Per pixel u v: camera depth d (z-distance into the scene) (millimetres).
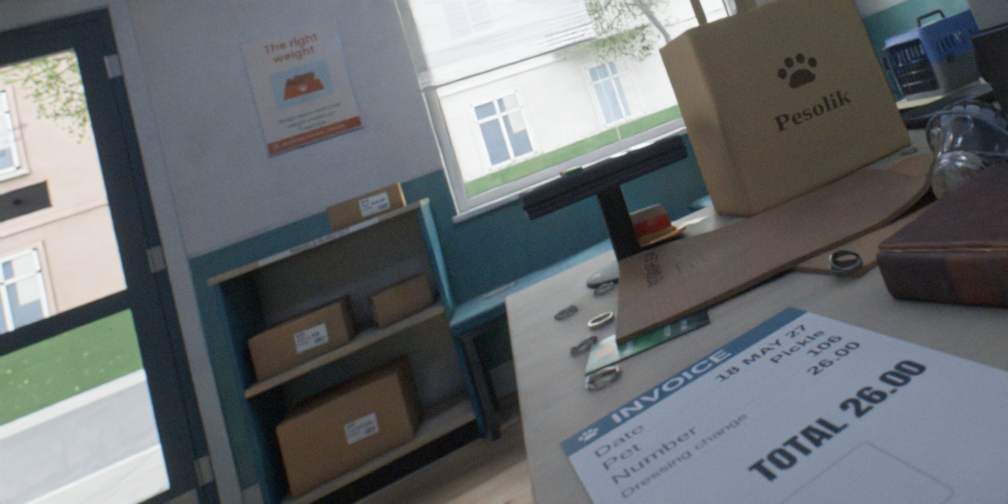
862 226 476
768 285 448
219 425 2407
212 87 2686
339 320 2366
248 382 2231
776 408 280
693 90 735
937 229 342
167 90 2635
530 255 2902
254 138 2687
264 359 2263
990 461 202
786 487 225
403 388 2384
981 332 282
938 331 297
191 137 2620
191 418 2400
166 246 2494
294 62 2797
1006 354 259
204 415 2403
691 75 728
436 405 2604
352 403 2292
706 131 733
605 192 660
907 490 203
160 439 2359
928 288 325
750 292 447
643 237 692
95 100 2553
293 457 2205
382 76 2900
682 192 3189
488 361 2746
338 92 2820
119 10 2640
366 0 2960
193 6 2739
